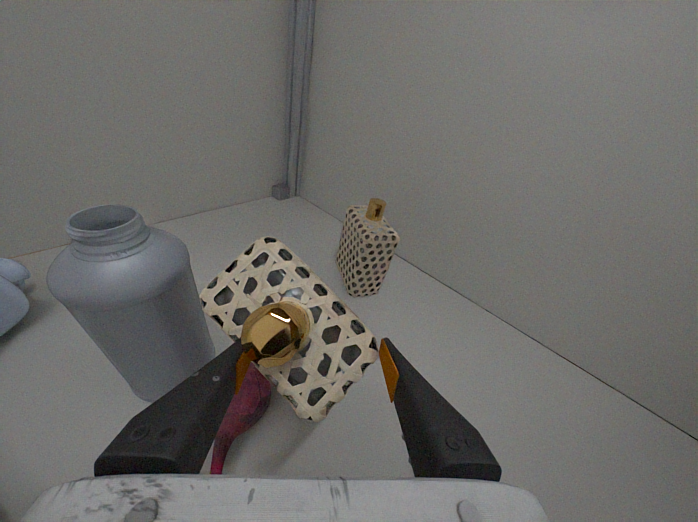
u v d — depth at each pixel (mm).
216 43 429
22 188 342
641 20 254
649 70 262
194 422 74
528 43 316
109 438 229
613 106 289
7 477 196
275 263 151
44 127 329
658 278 316
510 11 316
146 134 420
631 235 318
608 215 326
